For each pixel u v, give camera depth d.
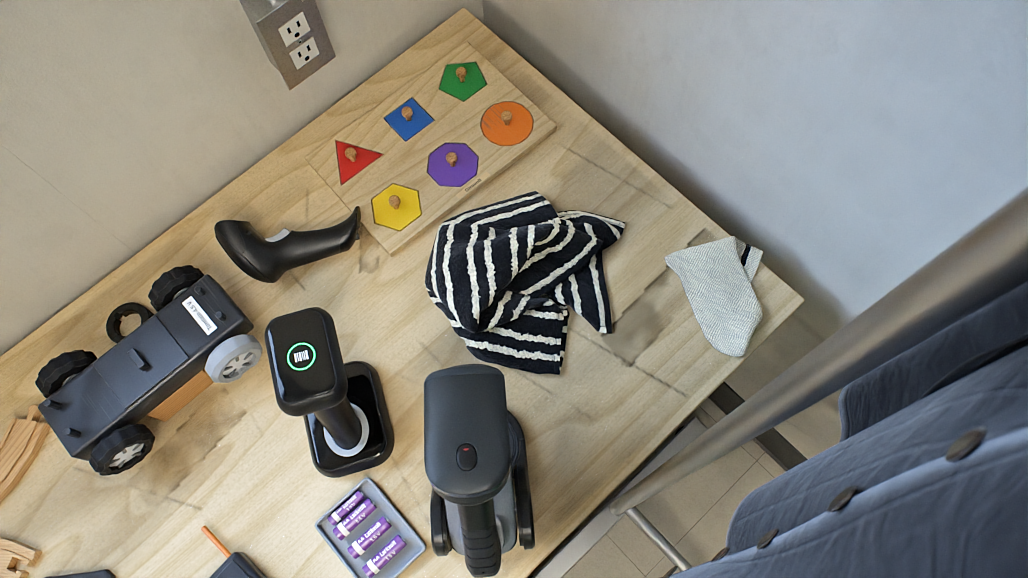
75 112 0.725
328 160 0.923
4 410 0.839
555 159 0.921
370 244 0.892
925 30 0.555
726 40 0.730
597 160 0.918
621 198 0.898
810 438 1.213
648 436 0.796
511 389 0.821
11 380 0.851
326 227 0.902
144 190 0.865
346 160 0.922
